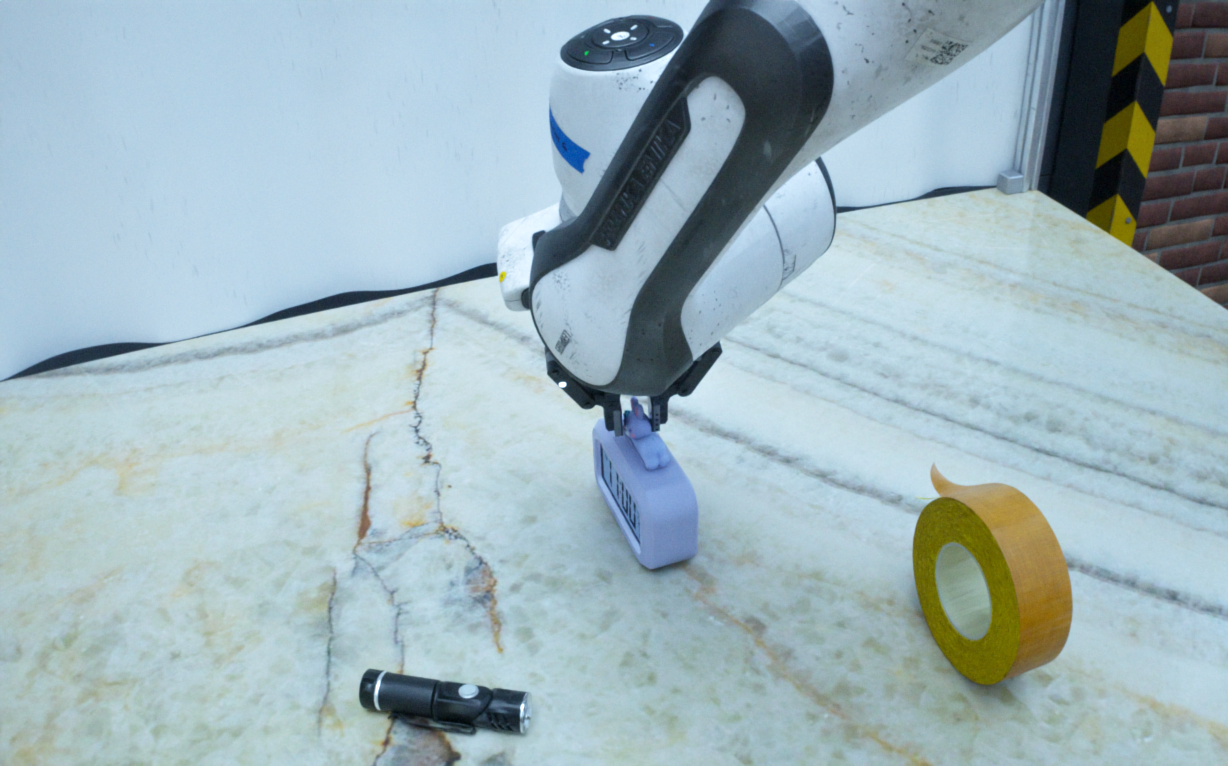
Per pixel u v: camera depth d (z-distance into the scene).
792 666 0.711
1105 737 0.634
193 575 0.809
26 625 0.758
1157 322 1.090
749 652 0.724
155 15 0.947
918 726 0.658
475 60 1.121
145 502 0.891
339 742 0.667
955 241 1.274
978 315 1.114
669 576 0.794
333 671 0.721
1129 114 1.805
